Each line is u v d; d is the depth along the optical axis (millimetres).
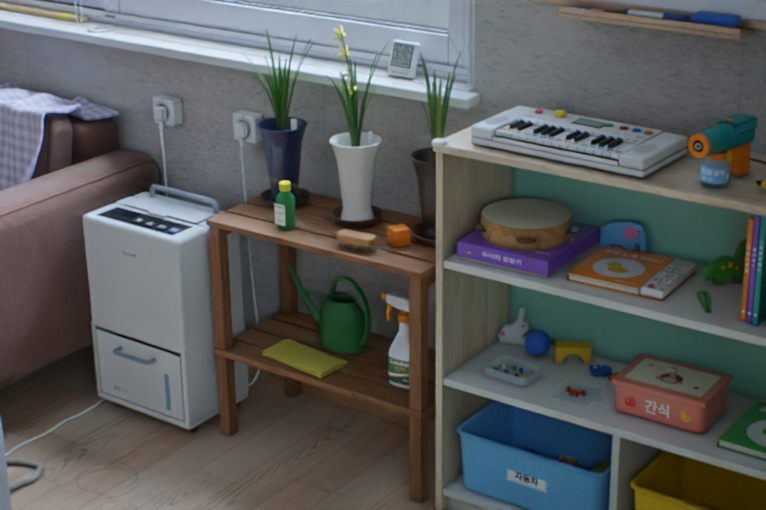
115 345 3775
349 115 3402
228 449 3676
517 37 3251
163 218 3666
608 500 3192
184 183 3998
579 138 2948
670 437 3002
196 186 3975
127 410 3878
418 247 3348
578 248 3155
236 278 3728
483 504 3315
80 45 4068
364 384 3466
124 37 3911
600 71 3157
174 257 3539
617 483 3089
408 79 3471
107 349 3800
